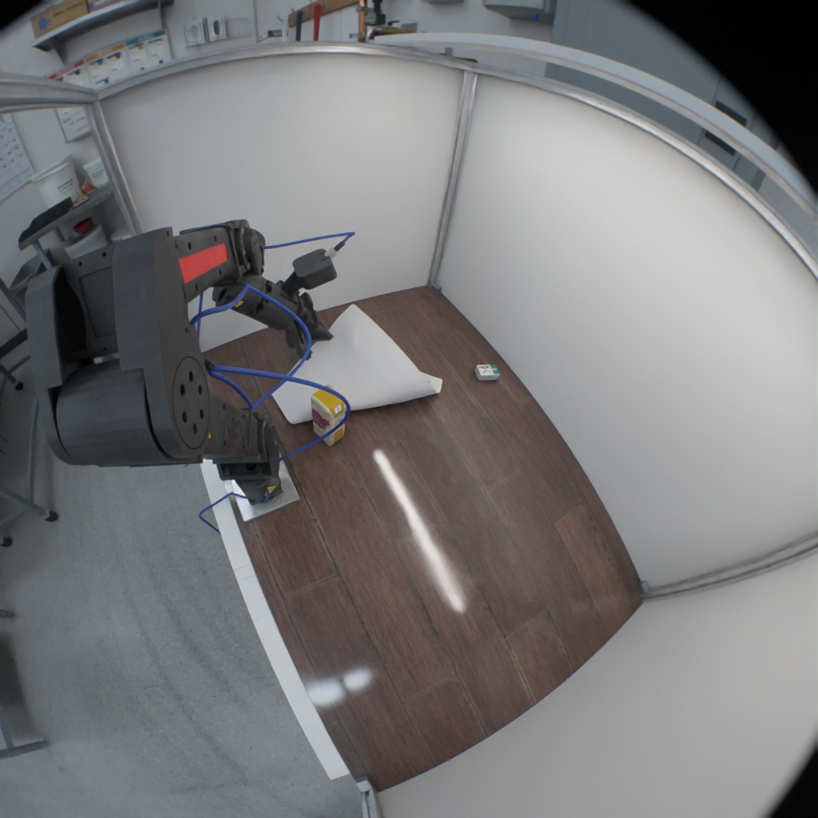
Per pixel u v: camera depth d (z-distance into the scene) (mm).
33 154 804
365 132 349
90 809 684
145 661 1043
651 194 178
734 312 156
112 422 134
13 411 1585
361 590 456
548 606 432
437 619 436
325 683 402
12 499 988
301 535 490
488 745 332
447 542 482
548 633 414
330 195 448
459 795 249
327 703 390
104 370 137
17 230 1175
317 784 860
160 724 936
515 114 259
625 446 412
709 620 215
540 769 221
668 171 134
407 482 522
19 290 1264
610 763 159
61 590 1139
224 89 222
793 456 121
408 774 338
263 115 280
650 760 123
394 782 333
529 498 506
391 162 414
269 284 378
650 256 235
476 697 384
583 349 426
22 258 1373
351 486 521
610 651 361
